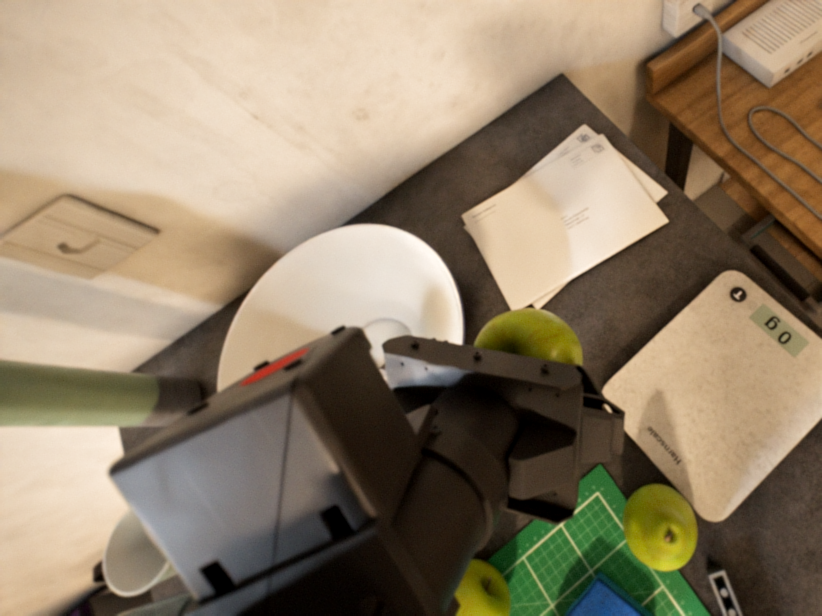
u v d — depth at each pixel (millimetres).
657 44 766
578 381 211
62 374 443
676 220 558
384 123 561
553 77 677
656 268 540
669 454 450
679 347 485
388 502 132
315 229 626
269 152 500
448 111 607
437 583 154
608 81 764
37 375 422
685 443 451
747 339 476
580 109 645
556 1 575
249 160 493
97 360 574
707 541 434
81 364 565
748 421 448
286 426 120
